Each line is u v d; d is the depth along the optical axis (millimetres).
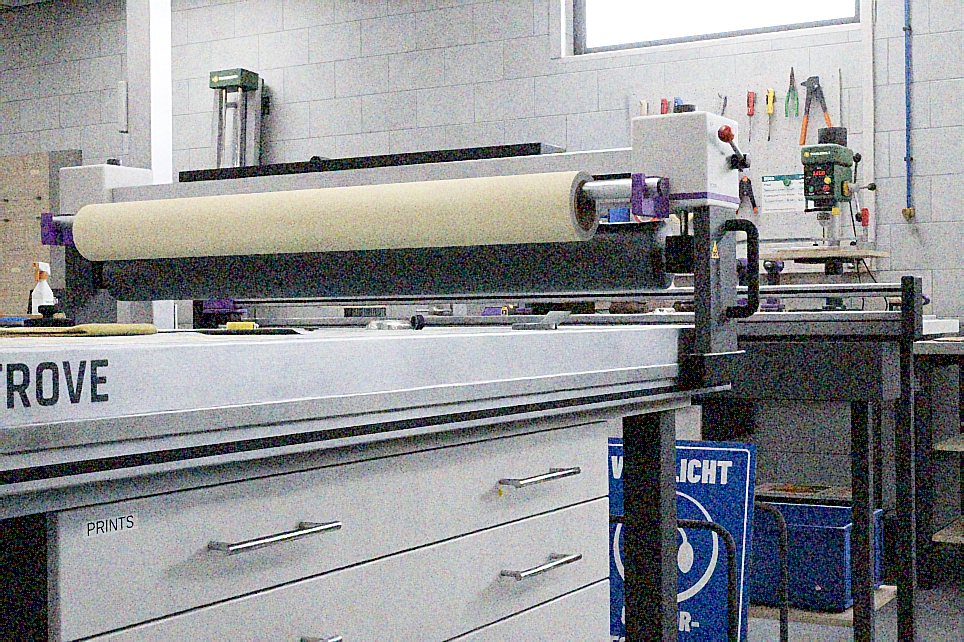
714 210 2531
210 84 6868
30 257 7752
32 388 1221
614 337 2264
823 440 5576
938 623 4144
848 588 3321
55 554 1336
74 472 1261
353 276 2913
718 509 3108
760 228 5677
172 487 1458
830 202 5058
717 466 3129
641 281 2606
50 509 1316
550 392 2068
